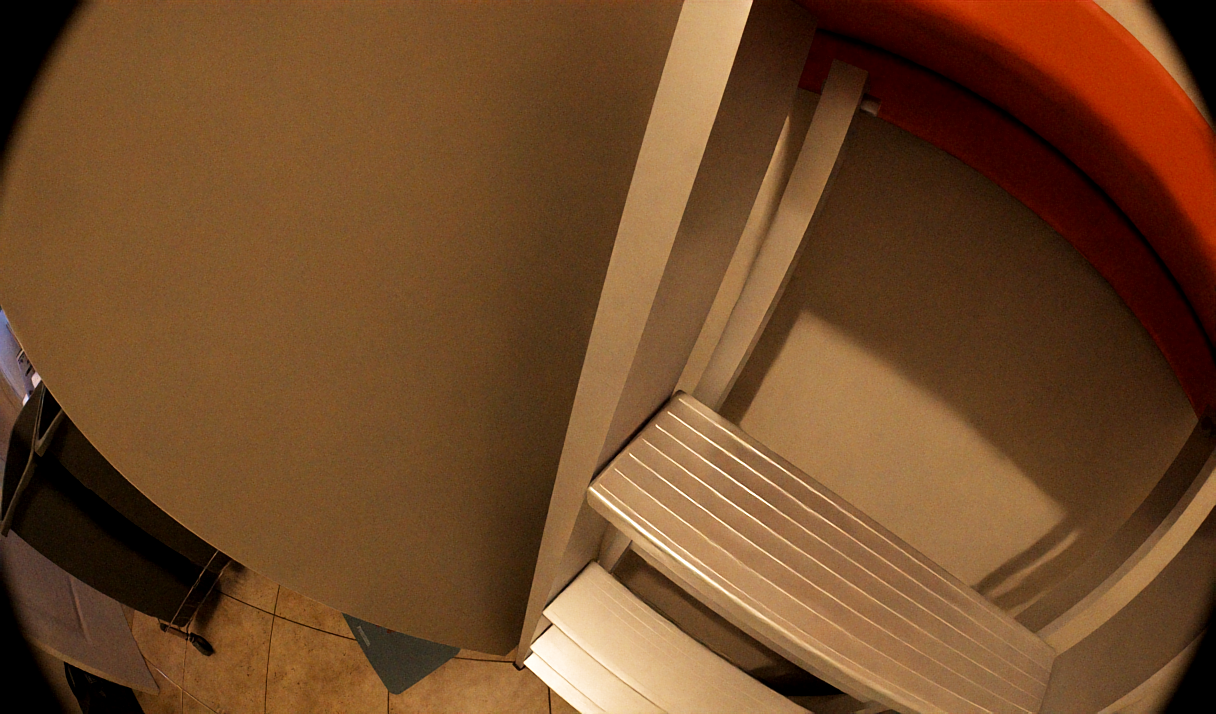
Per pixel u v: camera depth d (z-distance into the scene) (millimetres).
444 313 170
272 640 630
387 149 105
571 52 135
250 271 85
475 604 413
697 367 362
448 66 101
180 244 58
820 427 297
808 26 88
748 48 73
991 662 91
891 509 277
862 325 230
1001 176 100
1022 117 64
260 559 126
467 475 257
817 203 140
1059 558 142
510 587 486
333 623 746
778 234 158
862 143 169
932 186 152
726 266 160
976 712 75
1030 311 133
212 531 97
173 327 65
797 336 273
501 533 359
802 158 136
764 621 134
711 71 77
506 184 157
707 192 105
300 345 114
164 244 52
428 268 150
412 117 104
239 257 79
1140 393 68
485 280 181
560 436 349
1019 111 59
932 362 202
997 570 202
